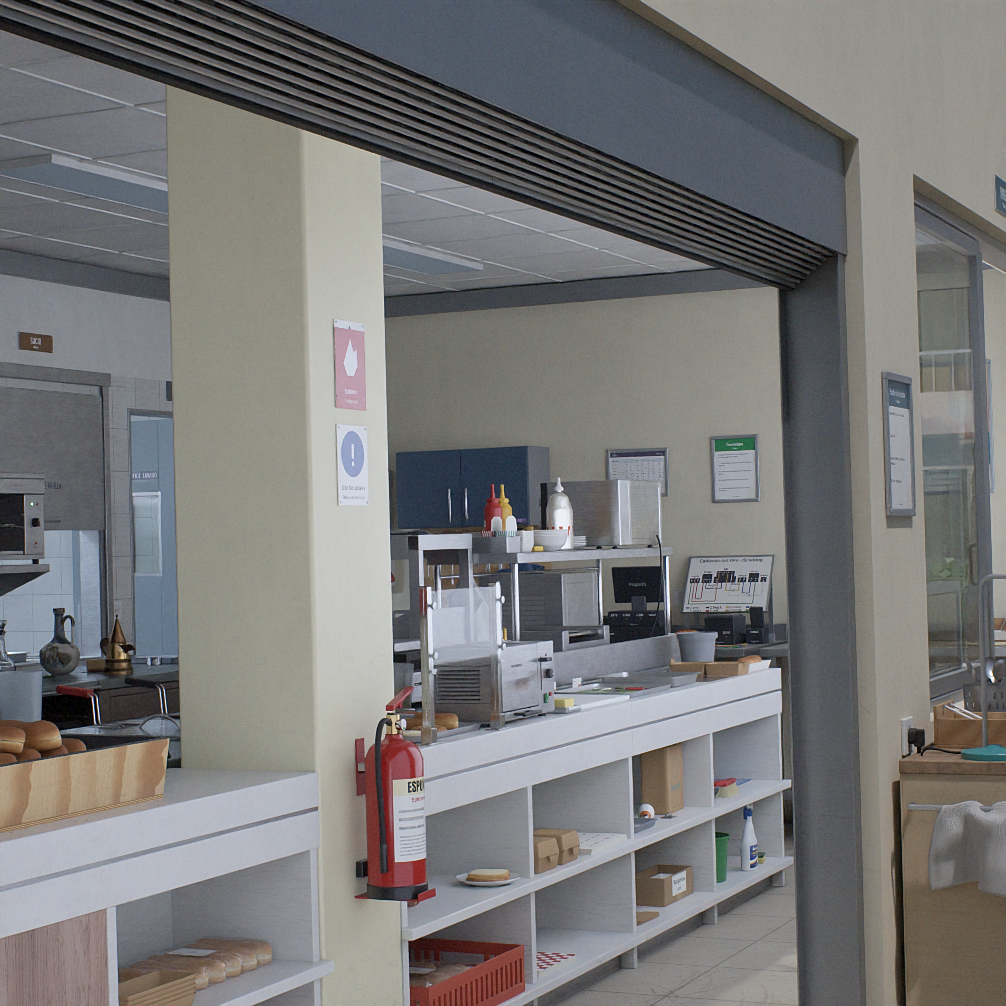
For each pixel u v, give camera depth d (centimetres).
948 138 535.8
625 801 667.3
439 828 606.8
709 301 1011.3
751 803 787.5
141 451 1067.0
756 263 430.6
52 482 901.6
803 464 457.2
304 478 487.8
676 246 386.5
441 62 272.2
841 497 453.4
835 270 454.4
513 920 596.2
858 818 449.3
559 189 330.6
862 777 451.5
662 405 1021.6
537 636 760.7
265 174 493.2
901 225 485.7
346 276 506.1
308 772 484.9
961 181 548.4
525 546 722.9
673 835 745.0
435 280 1025.1
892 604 465.7
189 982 433.7
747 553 1002.0
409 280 1017.7
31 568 818.2
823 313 455.5
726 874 762.8
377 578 515.4
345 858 495.9
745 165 389.3
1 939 379.5
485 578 825.0
